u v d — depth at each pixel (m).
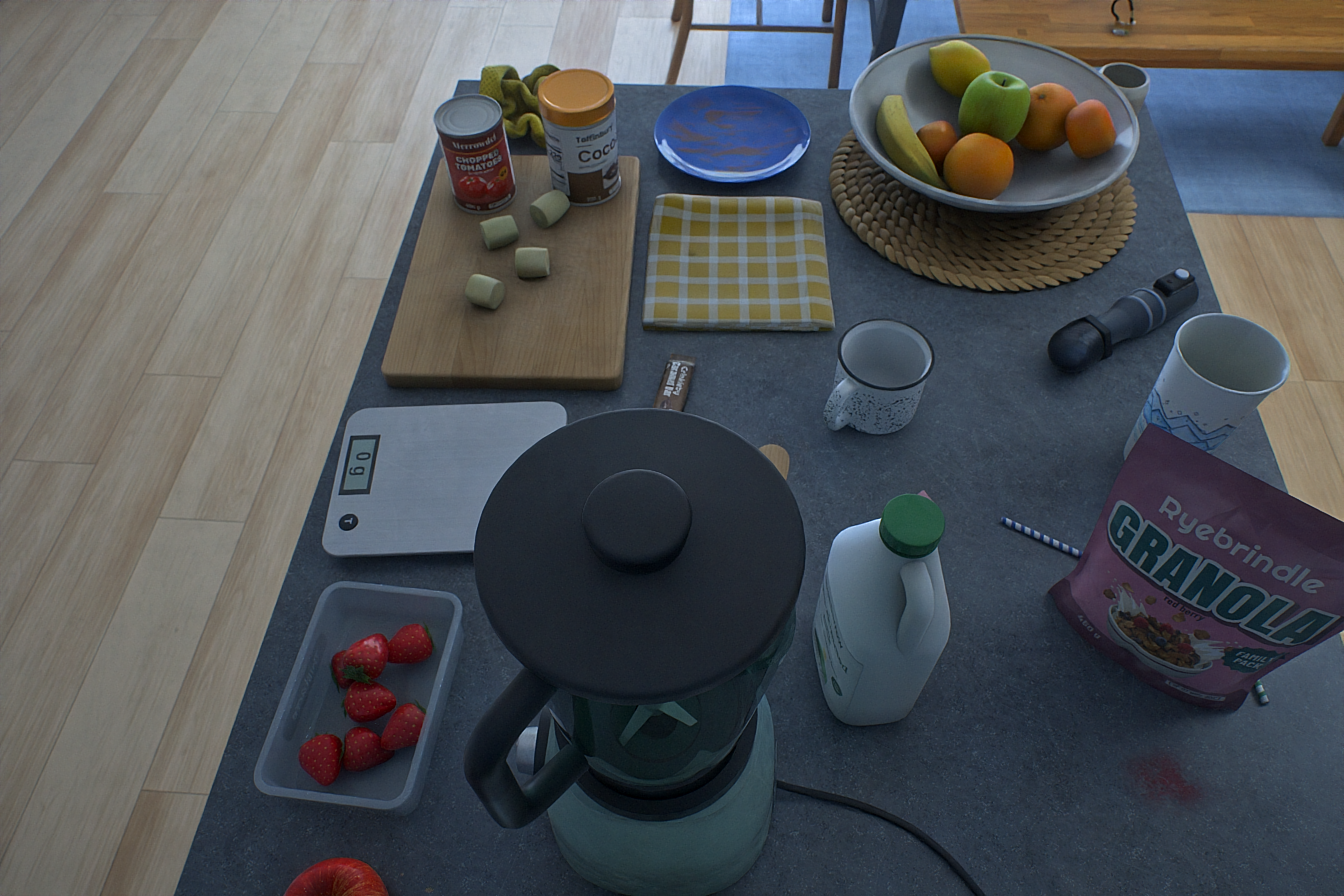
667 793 0.571
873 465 0.915
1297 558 0.621
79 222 2.542
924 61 1.180
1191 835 0.712
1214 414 0.791
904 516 0.605
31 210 2.575
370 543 0.854
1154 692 0.777
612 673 0.389
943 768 0.745
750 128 1.218
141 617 1.853
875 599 0.633
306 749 0.731
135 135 2.761
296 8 3.149
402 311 1.018
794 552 0.421
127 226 2.528
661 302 1.032
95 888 1.565
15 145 2.746
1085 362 0.946
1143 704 0.772
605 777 0.572
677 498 0.414
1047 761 0.747
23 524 1.985
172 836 1.611
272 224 2.520
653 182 1.169
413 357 0.980
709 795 0.575
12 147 2.740
